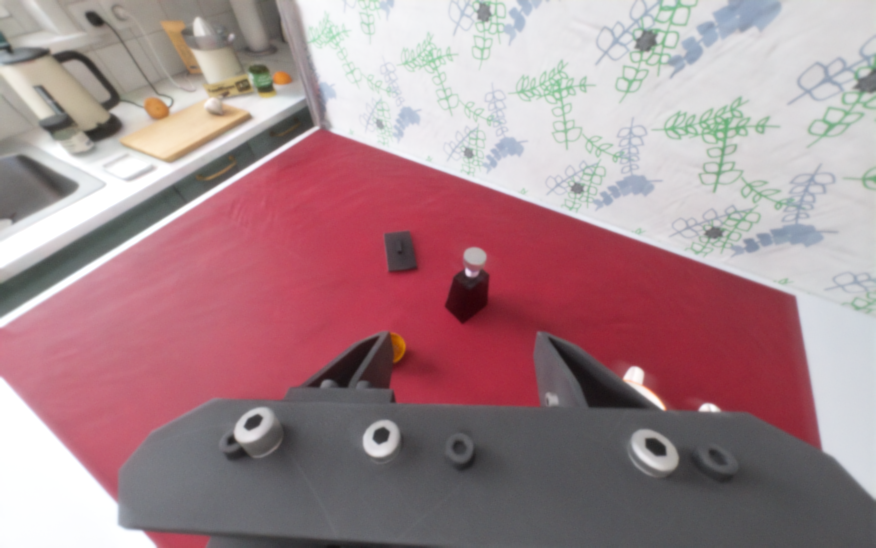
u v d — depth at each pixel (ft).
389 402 0.202
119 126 3.354
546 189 2.905
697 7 1.678
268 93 3.831
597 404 0.347
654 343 2.120
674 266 2.540
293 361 1.997
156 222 3.104
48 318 2.152
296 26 3.003
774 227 2.207
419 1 2.336
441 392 1.896
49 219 2.506
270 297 2.289
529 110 2.487
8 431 1.728
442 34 2.416
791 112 1.775
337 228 2.736
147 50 3.916
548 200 2.977
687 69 1.866
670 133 2.128
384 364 0.388
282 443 0.171
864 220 1.941
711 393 1.922
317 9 2.795
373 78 3.005
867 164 1.768
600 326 2.192
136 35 3.778
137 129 3.364
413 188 3.096
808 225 2.101
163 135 3.179
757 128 1.893
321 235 2.680
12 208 3.169
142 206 2.927
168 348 2.035
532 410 0.179
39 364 1.956
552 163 2.699
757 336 2.167
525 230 2.763
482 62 2.413
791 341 2.148
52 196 3.372
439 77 2.669
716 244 2.486
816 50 1.581
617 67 2.024
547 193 2.929
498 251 2.605
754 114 1.857
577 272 2.484
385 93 3.056
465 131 2.906
